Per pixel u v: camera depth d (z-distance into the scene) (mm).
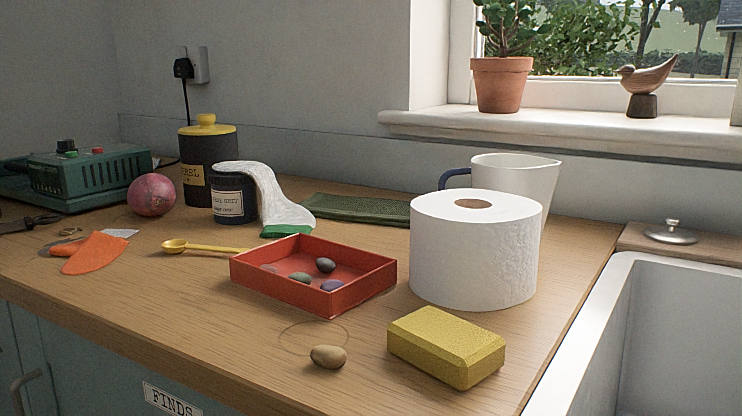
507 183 664
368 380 441
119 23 1408
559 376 445
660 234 731
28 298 626
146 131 1405
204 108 1312
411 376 446
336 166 1097
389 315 549
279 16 1122
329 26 1062
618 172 812
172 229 819
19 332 691
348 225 833
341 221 852
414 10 974
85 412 652
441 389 429
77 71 1369
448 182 969
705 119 864
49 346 652
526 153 880
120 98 1478
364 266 648
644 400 732
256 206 858
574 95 1004
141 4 1344
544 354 477
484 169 676
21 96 1268
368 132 1074
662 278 684
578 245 742
